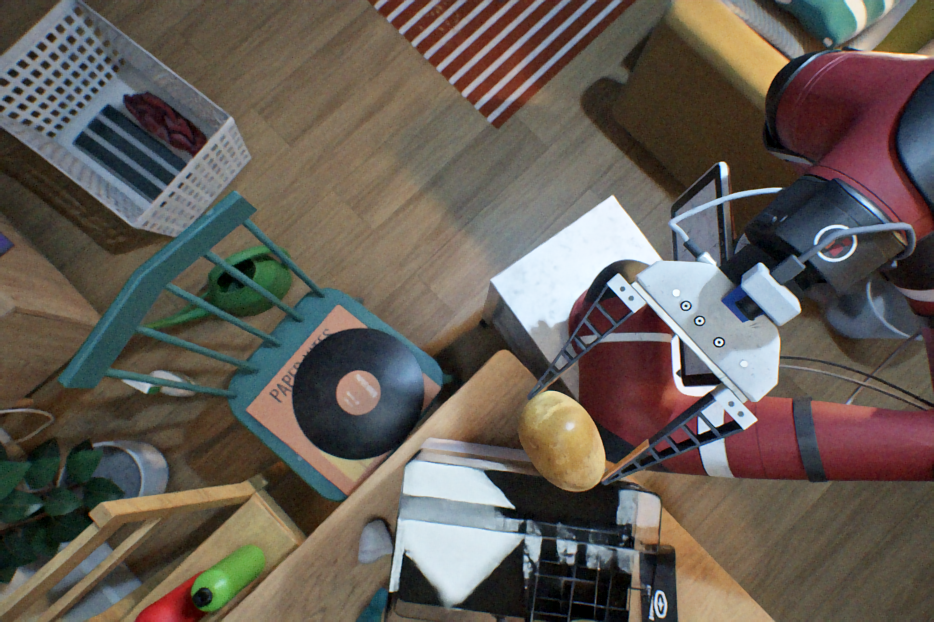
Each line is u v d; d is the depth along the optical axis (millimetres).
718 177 674
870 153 397
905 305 1760
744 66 1303
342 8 1964
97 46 1809
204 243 994
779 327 1828
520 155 1899
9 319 1369
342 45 1946
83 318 1582
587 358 848
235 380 1339
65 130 1888
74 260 1837
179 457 1757
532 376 1052
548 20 1959
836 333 1823
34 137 1891
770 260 422
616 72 1941
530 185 1885
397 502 1020
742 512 1749
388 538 972
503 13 1961
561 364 1192
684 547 1014
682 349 787
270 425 1321
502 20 1958
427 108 1918
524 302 1209
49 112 1816
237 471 1752
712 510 1749
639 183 1889
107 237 1848
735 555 1732
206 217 954
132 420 1771
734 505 1752
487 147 1902
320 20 1957
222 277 1746
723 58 1311
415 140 1903
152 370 1792
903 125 389
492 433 1037
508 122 1914
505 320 1601
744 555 1733
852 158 403
